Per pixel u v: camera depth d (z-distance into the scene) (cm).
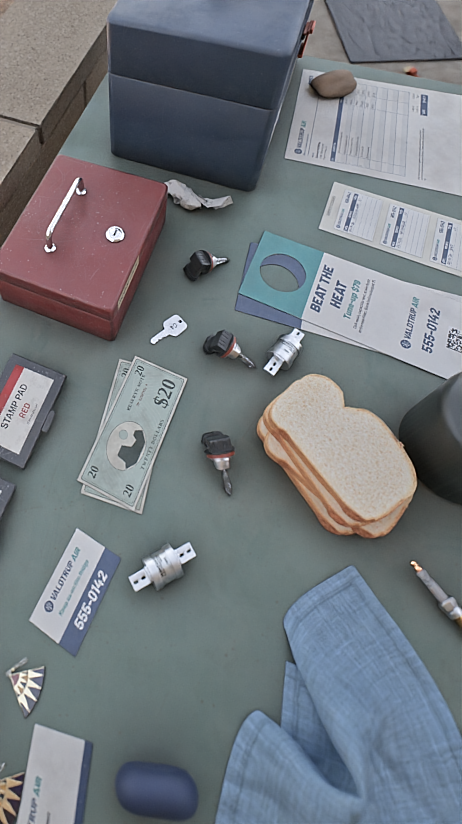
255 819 45.2
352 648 50.6
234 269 75.2
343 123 89.2
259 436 61.9
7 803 46.9
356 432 56.4
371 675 49.1
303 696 49.2
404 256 74.0
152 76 73.4
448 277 71.7
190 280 74.8
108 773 47.5
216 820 45.4
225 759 47.4
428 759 46.5
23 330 72.5
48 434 64.4
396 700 48.4
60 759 48.2
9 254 69.9
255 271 74.4
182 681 50.5
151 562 53.7
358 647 50.7
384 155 84.5
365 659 50.1
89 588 55.1
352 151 85.5
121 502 59.3
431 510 56.6
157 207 72.3
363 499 52.9
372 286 71.6
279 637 51.7
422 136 86.1
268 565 55.0
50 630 53.4
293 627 51.6
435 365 65.0
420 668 49.7
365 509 52.4
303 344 68.1
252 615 52.8
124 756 48.0
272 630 52.0
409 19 213.7
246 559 55.5
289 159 85.8
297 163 85.2
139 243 69.2
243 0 69.6
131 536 57.5
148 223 70.9
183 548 55.1
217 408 64.5
